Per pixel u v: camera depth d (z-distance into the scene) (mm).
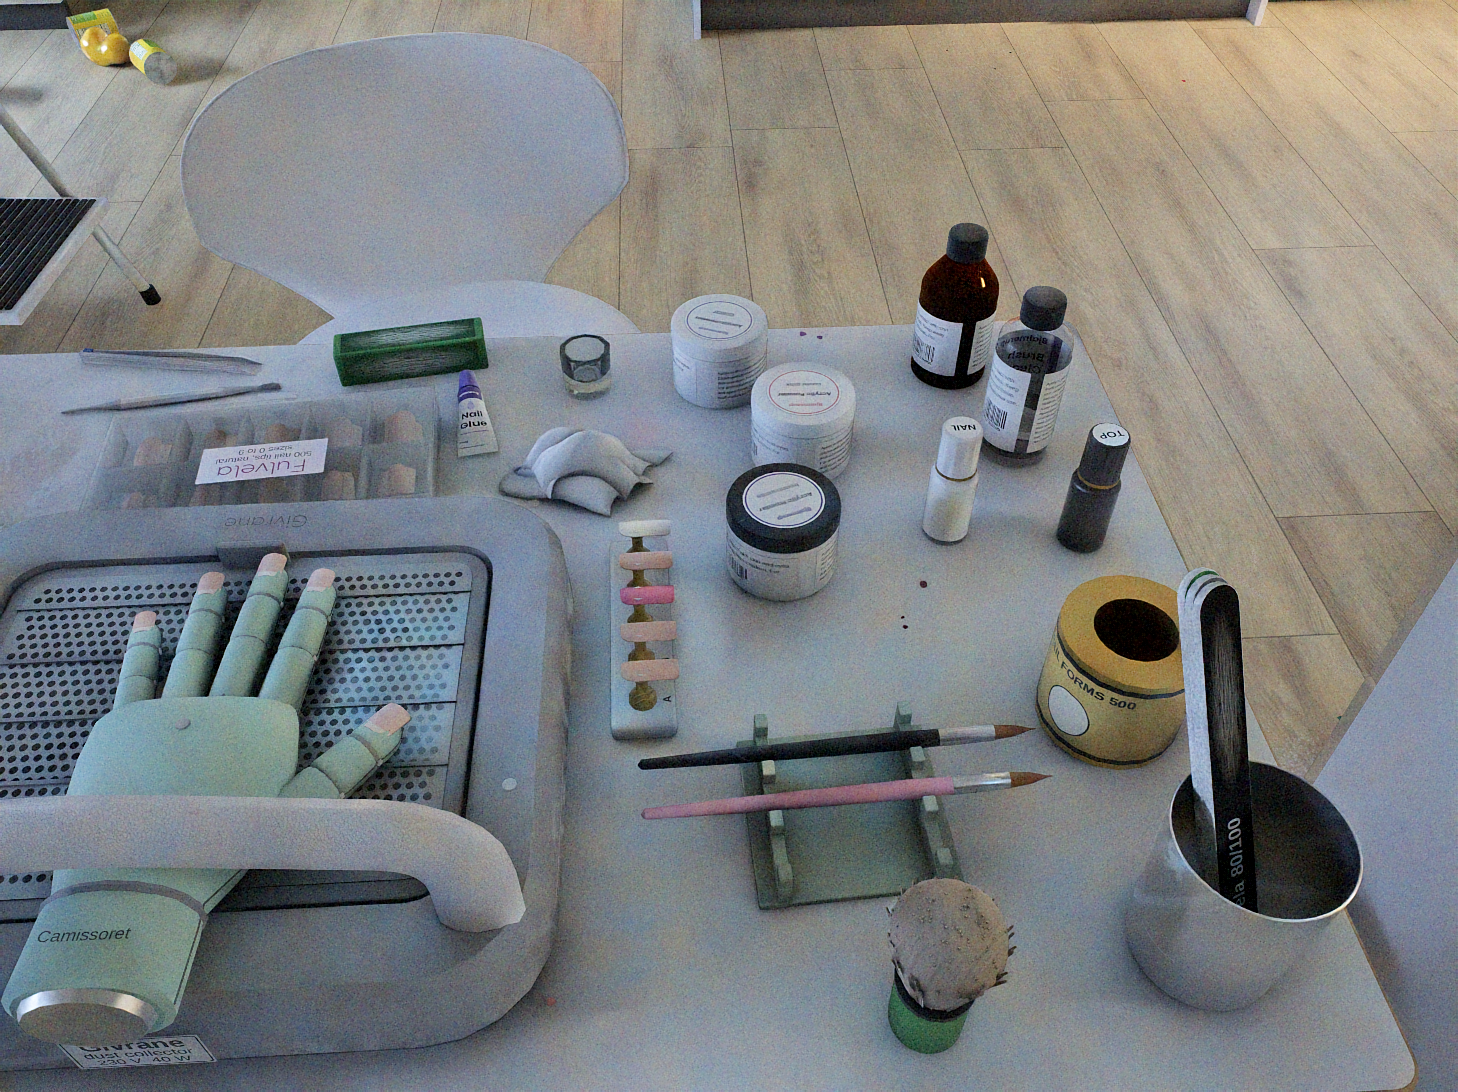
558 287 1325
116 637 534
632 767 552
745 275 2236
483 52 1226
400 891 445
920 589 632
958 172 2519
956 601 626
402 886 447
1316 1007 471
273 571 541
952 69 2887
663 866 516
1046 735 565
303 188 1240
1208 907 421
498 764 480
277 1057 458
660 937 492
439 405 744
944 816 529
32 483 692
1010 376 658
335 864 390
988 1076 452
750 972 482
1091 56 2940
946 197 2444
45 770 483
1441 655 967
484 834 402
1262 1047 460
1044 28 3064
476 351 760
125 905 393
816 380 683
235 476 658
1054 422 686
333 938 427
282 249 1262
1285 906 476
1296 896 468
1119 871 514
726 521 622
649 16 3125
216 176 1184
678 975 481
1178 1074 453
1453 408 1948
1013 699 580
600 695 582
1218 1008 466
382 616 542
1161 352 2060
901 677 590
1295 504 1785
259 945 425
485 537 573
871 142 2617
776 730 567
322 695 510
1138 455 1866
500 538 572
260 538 572
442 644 529
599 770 551
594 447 664
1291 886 471
